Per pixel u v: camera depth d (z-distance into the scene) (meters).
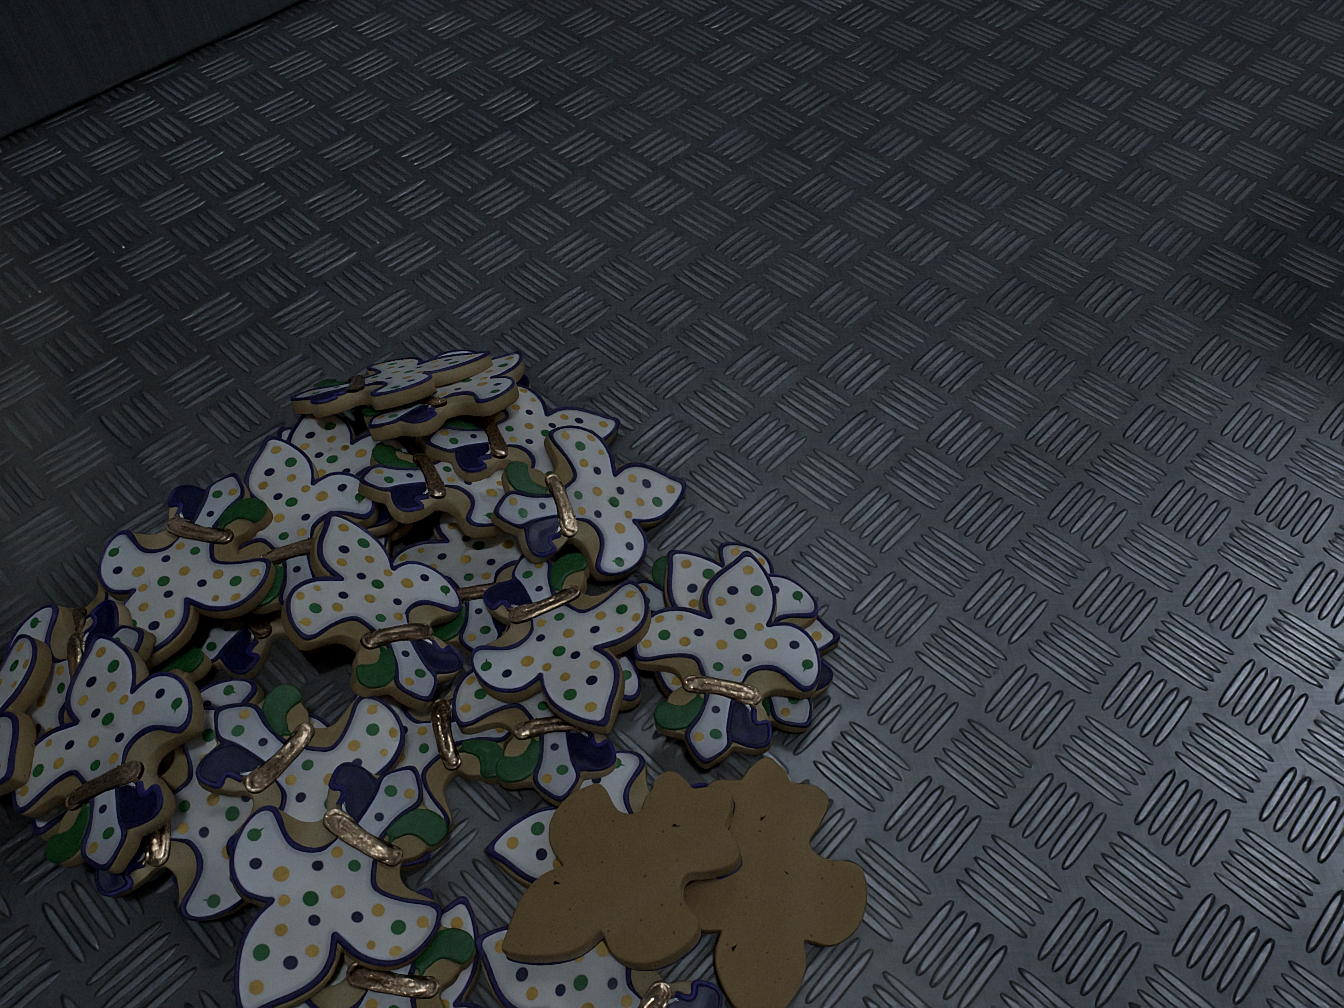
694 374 0.596
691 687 0.455
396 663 0.449
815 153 0.713
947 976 0.410
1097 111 0.740
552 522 0.500
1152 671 0.486
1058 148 0.716
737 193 0.689
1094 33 0.798
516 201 0.685
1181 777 0.457
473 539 0.521
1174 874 0.433
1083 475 0.553
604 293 0.634
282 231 0.669
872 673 0.486
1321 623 0.501
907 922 0.422
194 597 0.467
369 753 0.428
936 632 0.499
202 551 0.480
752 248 0.658
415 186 0.694
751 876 0.418
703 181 0.696
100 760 0.410
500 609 0.483
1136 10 0.817
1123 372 0.595
